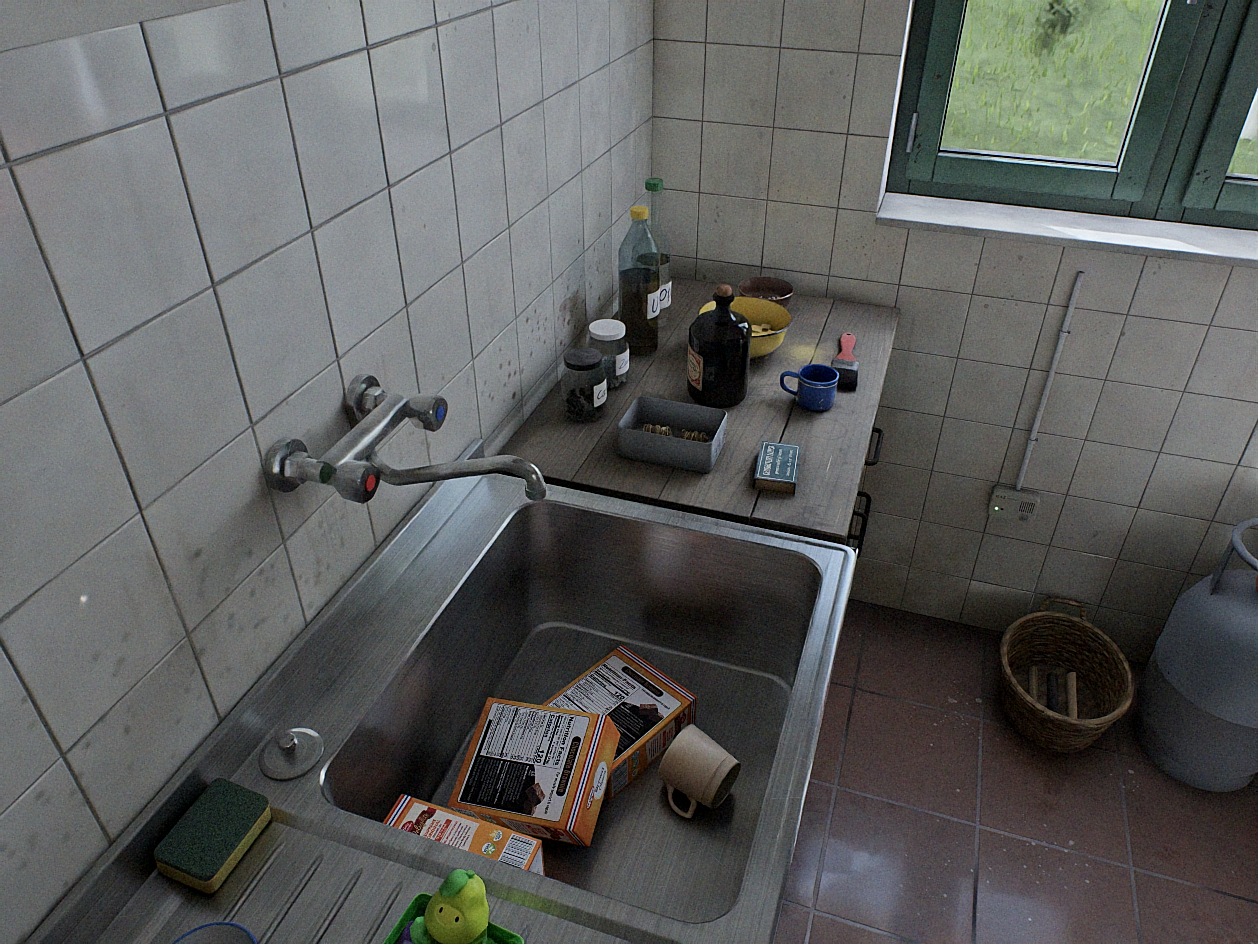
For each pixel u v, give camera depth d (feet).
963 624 8.014
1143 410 6.496
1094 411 6.621
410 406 3.517
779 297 6.500
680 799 4.087
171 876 2.898
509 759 3.909
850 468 4.884
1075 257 6.090
